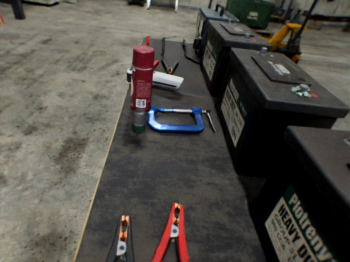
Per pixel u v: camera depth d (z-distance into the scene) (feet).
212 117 2.541
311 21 16.877
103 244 1.295
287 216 1.171
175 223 1.453
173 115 2.481
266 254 1.334
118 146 1.973
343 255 0.870
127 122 2.275
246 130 1.745
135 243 1.322
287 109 1.477
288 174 1.195
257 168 1.812
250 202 1.656
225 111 2.312
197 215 1.518
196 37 4.460
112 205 1.504
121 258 1.234
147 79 2.225
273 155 1.731
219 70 2.749
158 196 1.603
